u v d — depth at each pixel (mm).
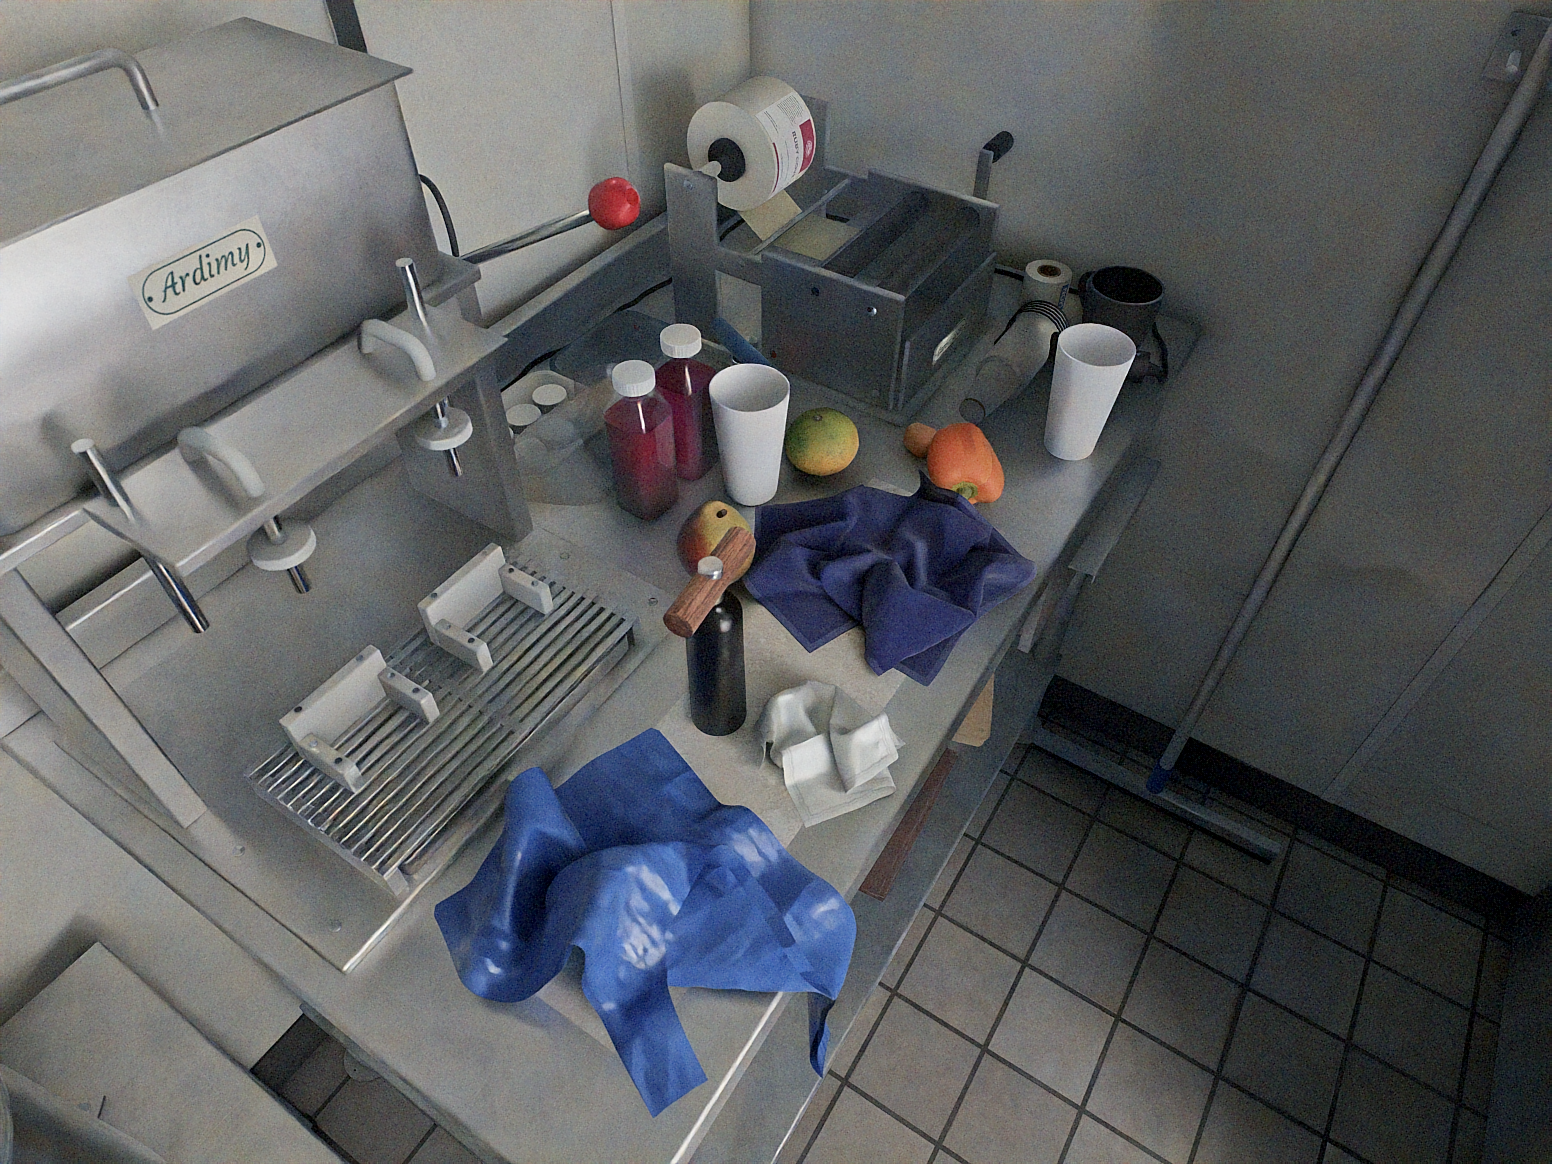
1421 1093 1509
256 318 652
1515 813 1539
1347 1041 1559
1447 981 1624
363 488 1072
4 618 595
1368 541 1391
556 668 856
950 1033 1560
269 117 614
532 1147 645
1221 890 1727
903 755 851
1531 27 960
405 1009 703
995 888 1724
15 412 551
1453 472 1268
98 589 889
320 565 977
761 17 1400
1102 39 1178
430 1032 693
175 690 874
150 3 768
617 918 693
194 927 1211
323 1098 1486
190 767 821
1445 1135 1470
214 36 704
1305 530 1434
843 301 1088
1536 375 1149
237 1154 888
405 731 809
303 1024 1478
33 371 551
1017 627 972
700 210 1118
